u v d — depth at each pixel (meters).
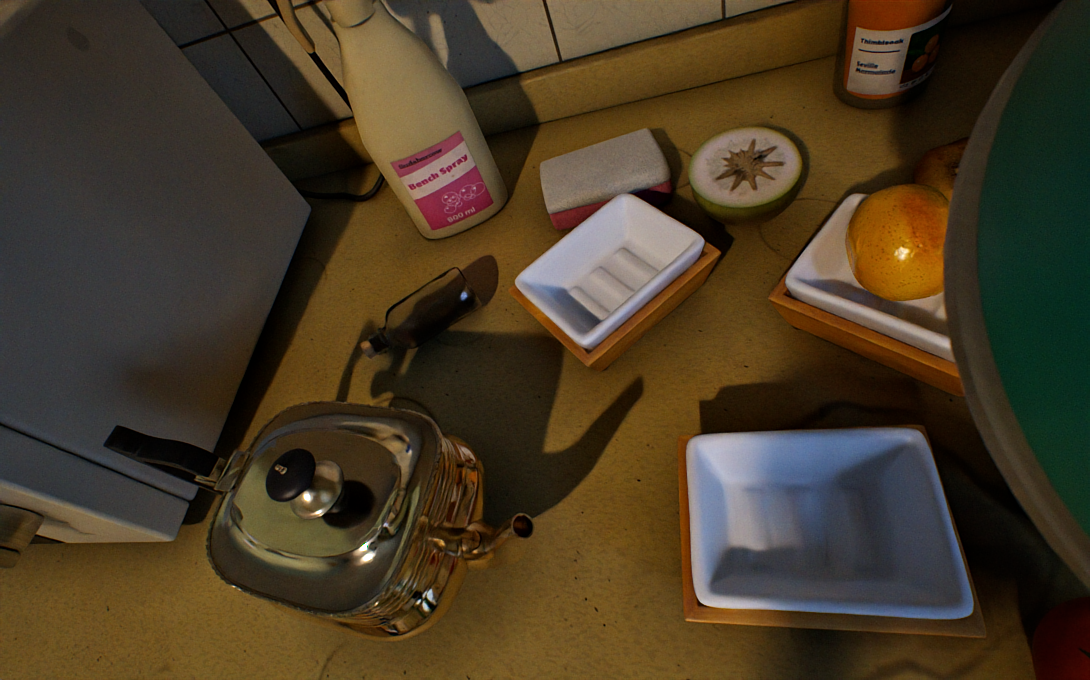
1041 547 0.272
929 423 0.317
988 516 0.285
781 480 0.301
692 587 0.275
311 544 0.272
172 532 0.414
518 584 0.338
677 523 0.329
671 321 0.406
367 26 0.390
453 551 0.292
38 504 0.348
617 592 0.319
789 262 0.403
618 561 0.328
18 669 0.416
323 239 0.593
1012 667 0.252
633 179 0.449
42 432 0.340
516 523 0.267
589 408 0.388
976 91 0.435
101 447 0.371
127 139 0.410
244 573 0.285
